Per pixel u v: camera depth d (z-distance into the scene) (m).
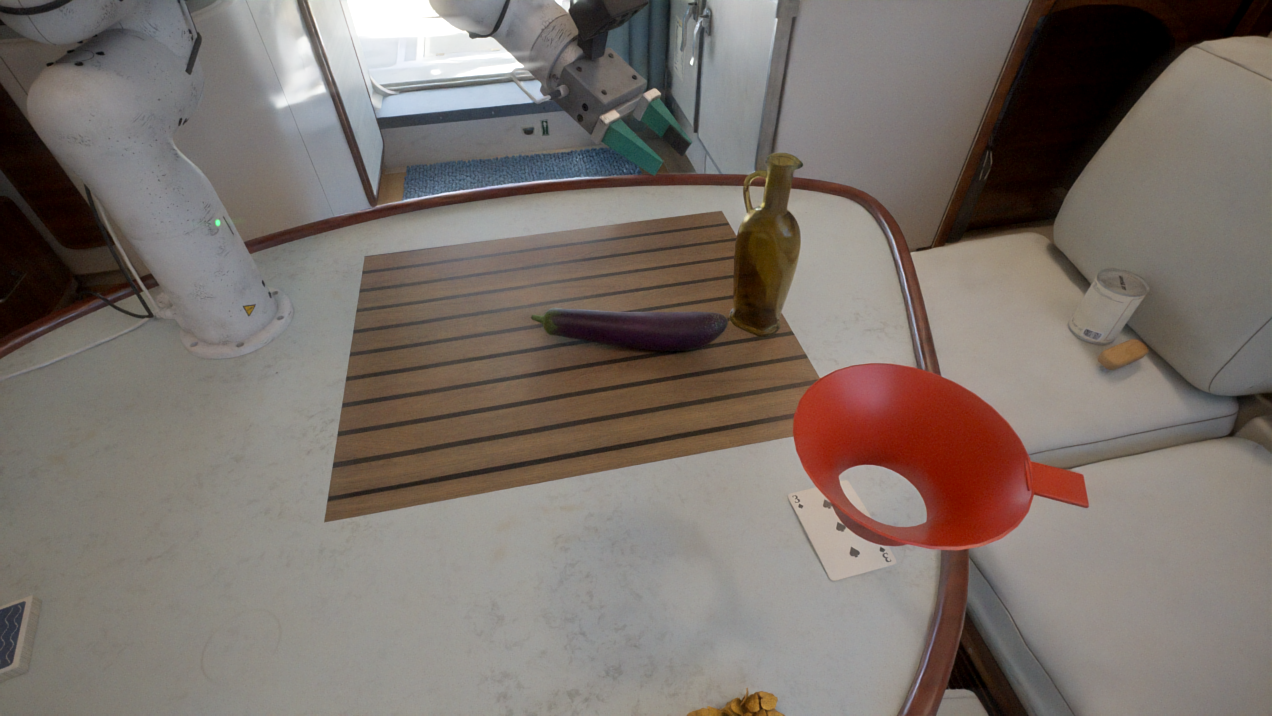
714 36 1.760
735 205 0.947
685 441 0.632
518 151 2.557
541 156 2.512
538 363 0.712
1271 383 0.966
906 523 0.564
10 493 0.598
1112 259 1.136
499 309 0.780
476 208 0.949
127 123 0.547
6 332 1.595
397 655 0.488
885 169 1.688
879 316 0.764
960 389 0.388
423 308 0.783
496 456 0.621
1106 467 0.939
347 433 0.644
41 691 0.473
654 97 0.696
